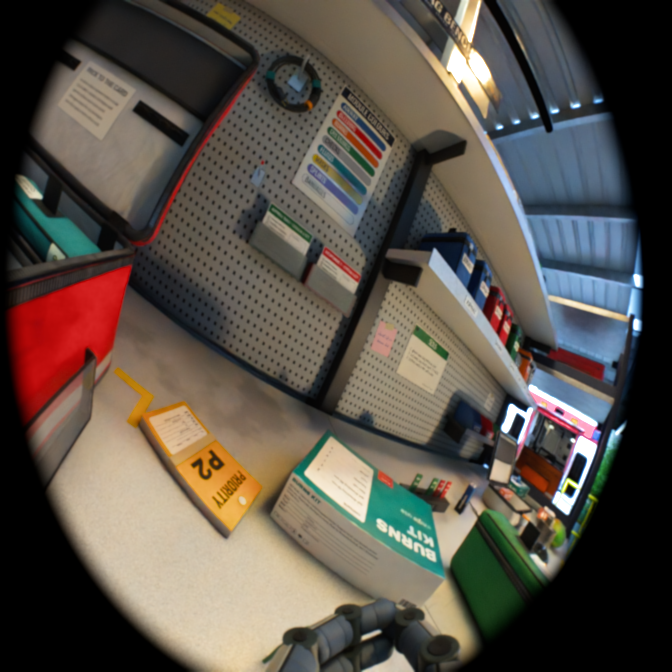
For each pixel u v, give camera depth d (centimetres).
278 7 44.3
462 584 20.1
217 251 53.3
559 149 136.1
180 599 9.0
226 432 31.9
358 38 43.9
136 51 22.5
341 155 59.7
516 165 200.9
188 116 28.3
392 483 32.2
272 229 53.1
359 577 18.8
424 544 20.8
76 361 11.6
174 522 14.6
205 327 54.4
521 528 43.8
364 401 71.5
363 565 19.0
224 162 51.1
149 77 24.2
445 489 43.9
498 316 58.8
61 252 11.4
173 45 26.0
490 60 134.5
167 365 34.0
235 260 55.0
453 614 15.9
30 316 5.6
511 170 216.0
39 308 6.3
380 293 63.7
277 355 61.1
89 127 19.4
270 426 41.4
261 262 57.1
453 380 85.2
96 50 17.9
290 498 23.0
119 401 20.1
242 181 53.2
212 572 13.0
